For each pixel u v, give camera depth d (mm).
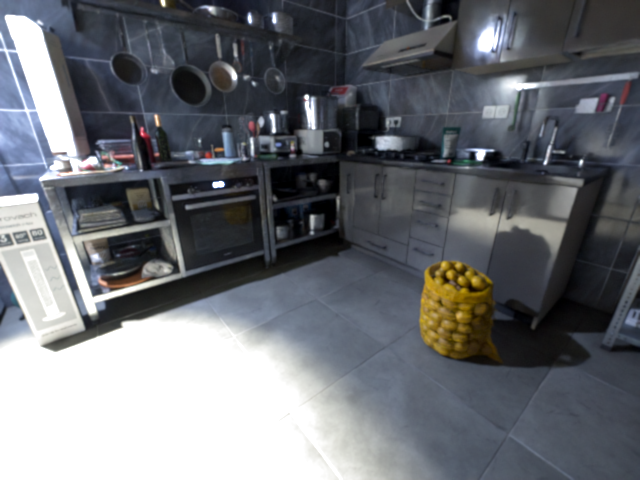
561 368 1386
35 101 1584
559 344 1540
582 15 1371
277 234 2445
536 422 1133
